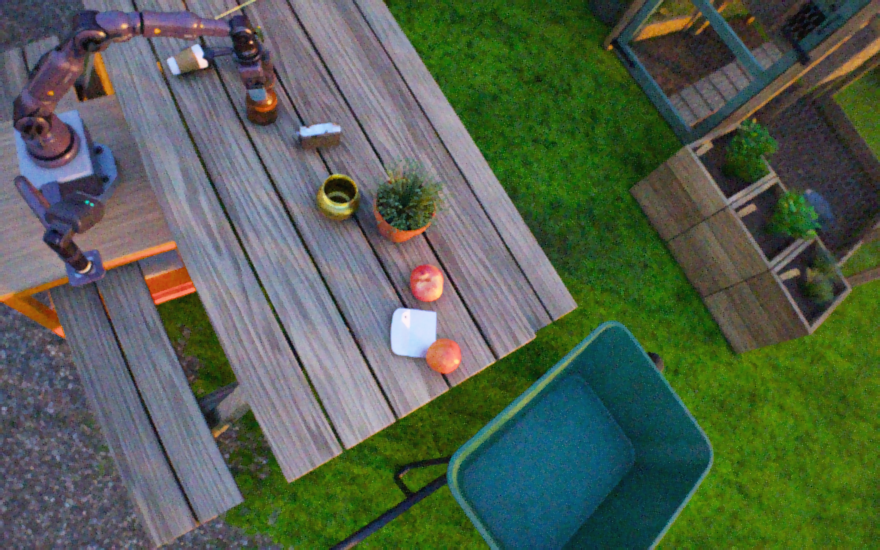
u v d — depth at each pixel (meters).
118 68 1.262
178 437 1.255
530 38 2.868
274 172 1.286
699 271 2.464
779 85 2.251
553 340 2.187
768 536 2.139
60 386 1.572
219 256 1.167
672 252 2.563
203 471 1.244
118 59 1.272
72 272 0.828
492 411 1.990
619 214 2.567
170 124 1.250
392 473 1.796
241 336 1.117
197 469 1.241
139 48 1.302
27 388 1.535
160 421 1.256
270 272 1.189
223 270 1.158
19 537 1.364
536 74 2.769
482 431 1.327
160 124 1.242
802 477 2.314
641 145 2.808
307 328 1.166
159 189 1.181
